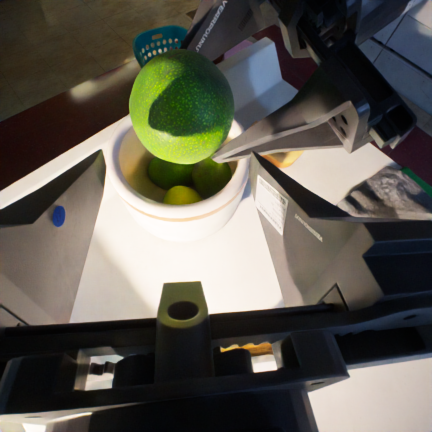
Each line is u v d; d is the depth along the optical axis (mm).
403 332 72
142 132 139
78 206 93
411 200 466
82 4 2121
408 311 54
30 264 69
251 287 413
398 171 510
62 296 87
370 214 451
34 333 61
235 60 523
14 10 2043
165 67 120
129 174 384
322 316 58
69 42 1904
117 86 1738
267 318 68
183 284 62
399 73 1815
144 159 419
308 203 88
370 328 62
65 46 1882
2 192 369
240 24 171
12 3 2085
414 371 375
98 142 416
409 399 359
